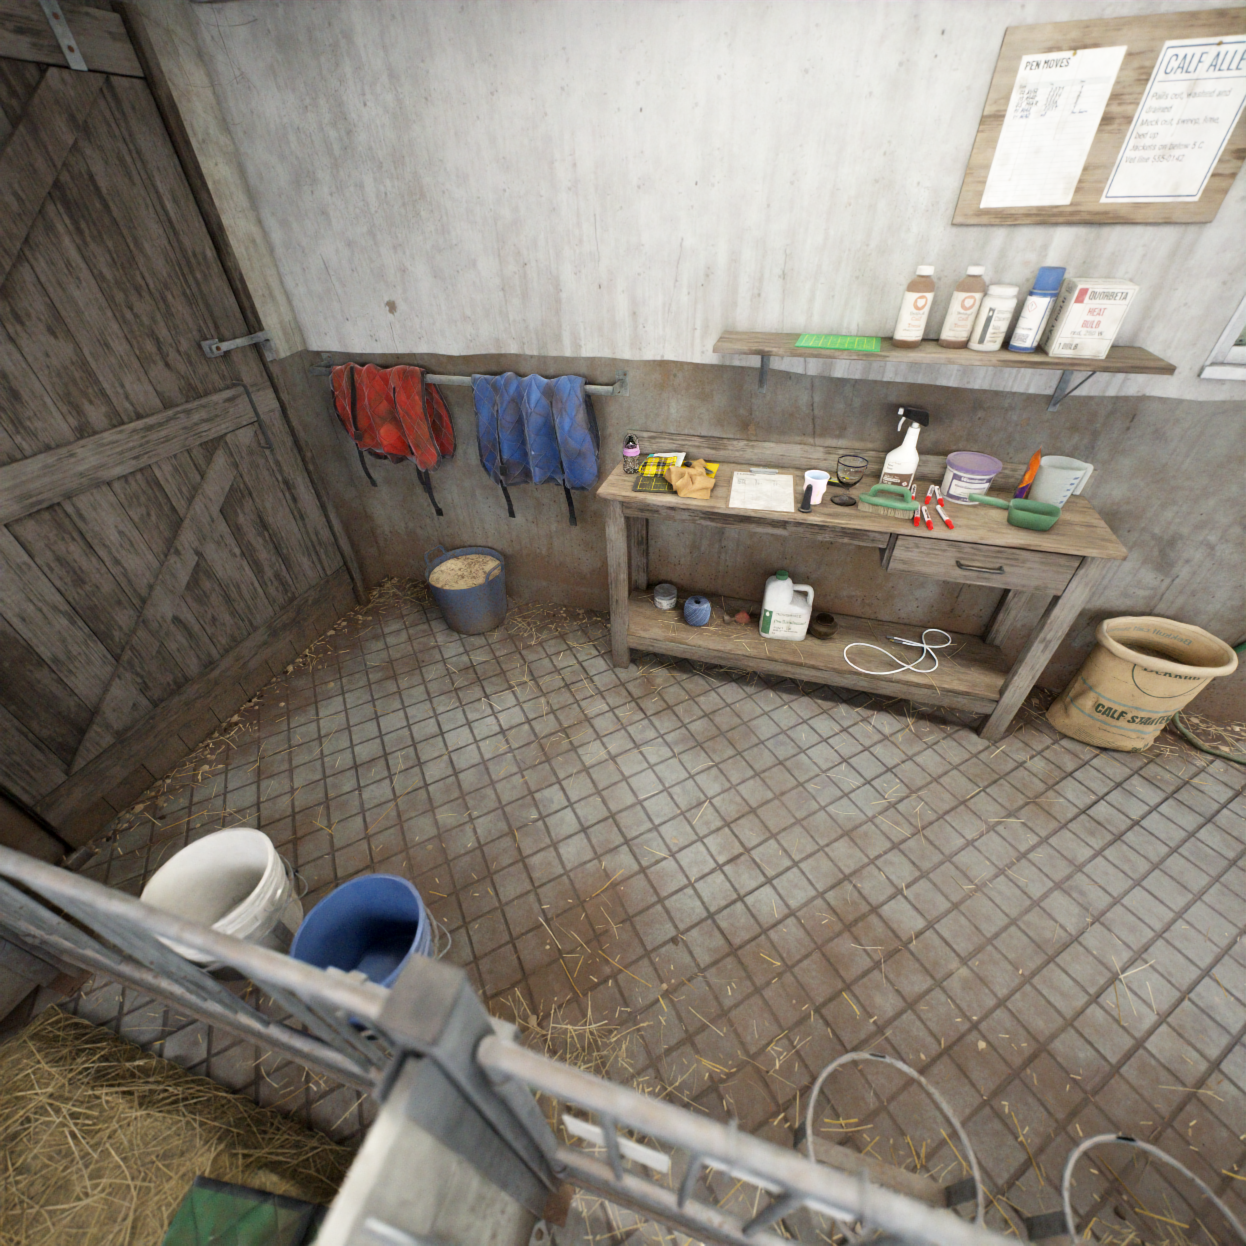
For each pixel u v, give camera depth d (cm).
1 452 147.1
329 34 167.5
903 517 172.2
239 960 64.8
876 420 188.0
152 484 183.4
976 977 147.8
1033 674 187.2
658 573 254.2
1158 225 141.2
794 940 155.9
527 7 151.0
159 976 115.3
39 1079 128.7
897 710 222.5
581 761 206.0
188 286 184.1
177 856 126.1
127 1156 118.0
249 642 225.5
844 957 152.3
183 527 193.8
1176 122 129.4
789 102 147.2
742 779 198.3
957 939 155.3
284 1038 106.5
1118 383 163.0
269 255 214.2
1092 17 124.6
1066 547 157.4
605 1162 92.2
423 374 213.4
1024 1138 122.9
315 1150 120.8
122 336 168.7
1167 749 204.7
